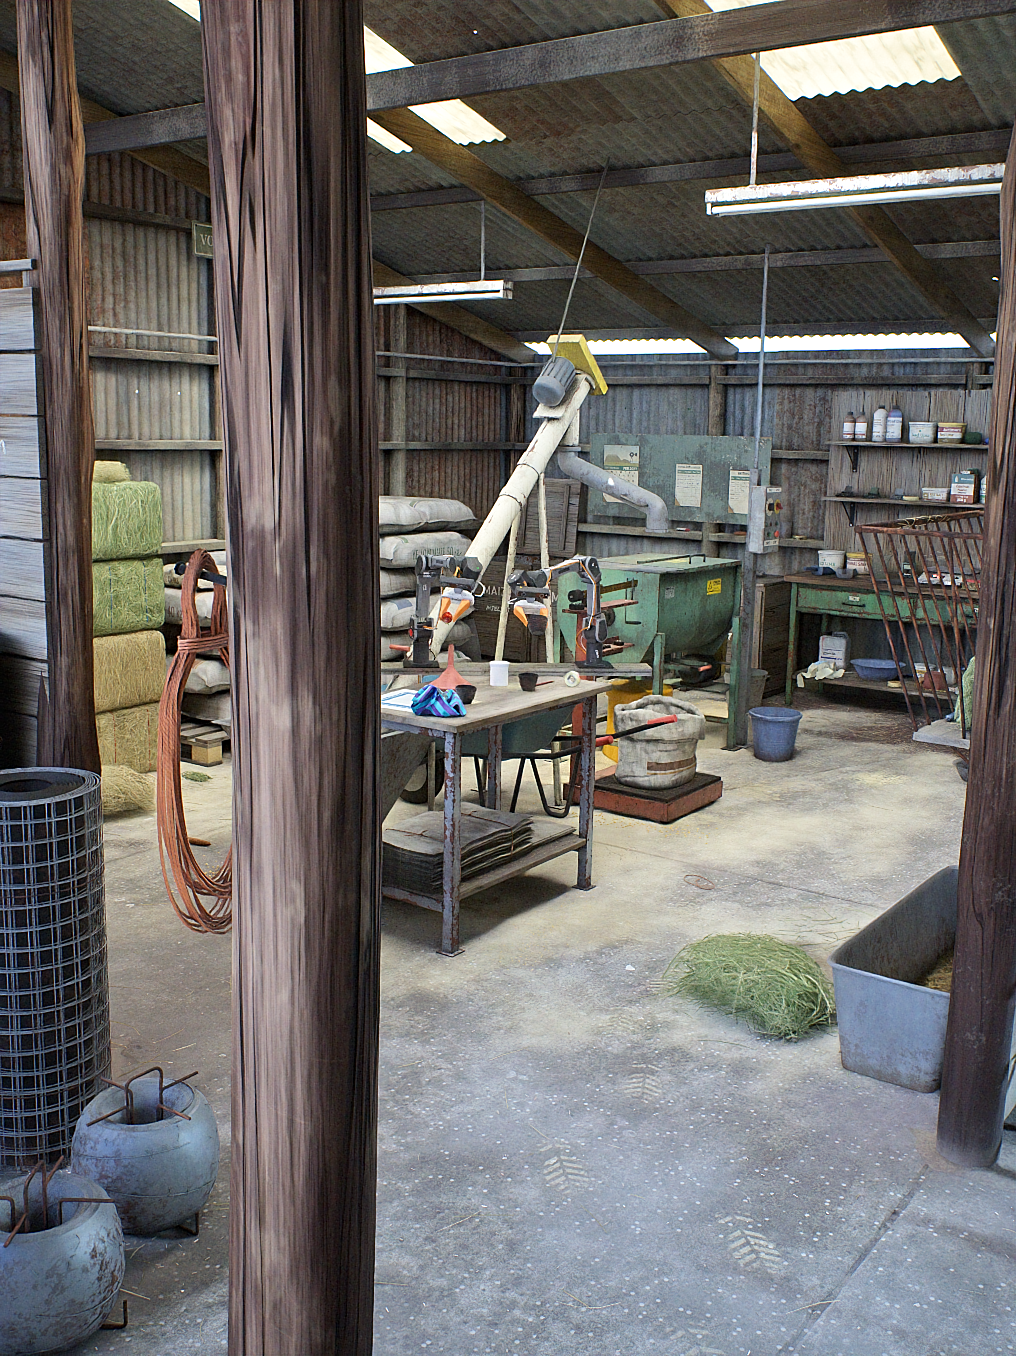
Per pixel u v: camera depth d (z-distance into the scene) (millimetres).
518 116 6475
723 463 9423
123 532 6329
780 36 4668
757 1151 3297
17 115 6860
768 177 6699
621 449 9884
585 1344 2589
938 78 5493
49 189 3217
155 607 6557
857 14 4503
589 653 5217
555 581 9613
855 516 8913
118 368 7563
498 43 5800
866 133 6084
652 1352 2570
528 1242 2909
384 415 9399
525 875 5291
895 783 6811
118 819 5913
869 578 8475
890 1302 2734
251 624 1065
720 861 5515
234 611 1085
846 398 8841
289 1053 1120
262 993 1121
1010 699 2998
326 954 1103
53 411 3331
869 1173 3210
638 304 8362
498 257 8584
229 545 1082
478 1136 3339
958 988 3181
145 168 7546
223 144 999
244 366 1025
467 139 6866
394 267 9152
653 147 6596
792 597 8588
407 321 9505
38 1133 3124
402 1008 4061
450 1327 2629
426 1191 3094
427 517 8176
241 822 1116
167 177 7675
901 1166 3243
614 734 5838
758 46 4719
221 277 1032
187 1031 3878
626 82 5959
